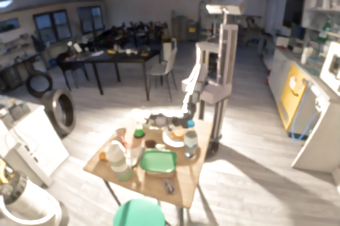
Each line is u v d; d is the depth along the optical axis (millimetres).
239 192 1367
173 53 2311
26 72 4846
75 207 1271
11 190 734
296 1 2501
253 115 2323
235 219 1166
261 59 4882
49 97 1742
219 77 1267
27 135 1241
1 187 655
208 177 1532
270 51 3661
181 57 4963
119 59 2469
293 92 1653
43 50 5003
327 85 1170
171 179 722
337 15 1379
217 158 1718
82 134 2129
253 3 5680
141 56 2507
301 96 1528
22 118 1211
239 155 1728
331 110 1020
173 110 2510
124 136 972
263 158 1660
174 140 922
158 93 2991
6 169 807
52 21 5281
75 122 2281
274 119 2220
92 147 1919
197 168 765
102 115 2493
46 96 1751
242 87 3105
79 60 2782
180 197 646
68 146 1936
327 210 1051
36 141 1345
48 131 1478
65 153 1741
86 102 2886
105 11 8032
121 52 2905
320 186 1262
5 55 3898
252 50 5970
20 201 777
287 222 1063
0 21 3375
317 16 1882
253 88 3067
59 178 1525
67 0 5073
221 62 1185
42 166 1432
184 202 626
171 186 657
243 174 1522
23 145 1206
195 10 6740
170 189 646
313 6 1788
